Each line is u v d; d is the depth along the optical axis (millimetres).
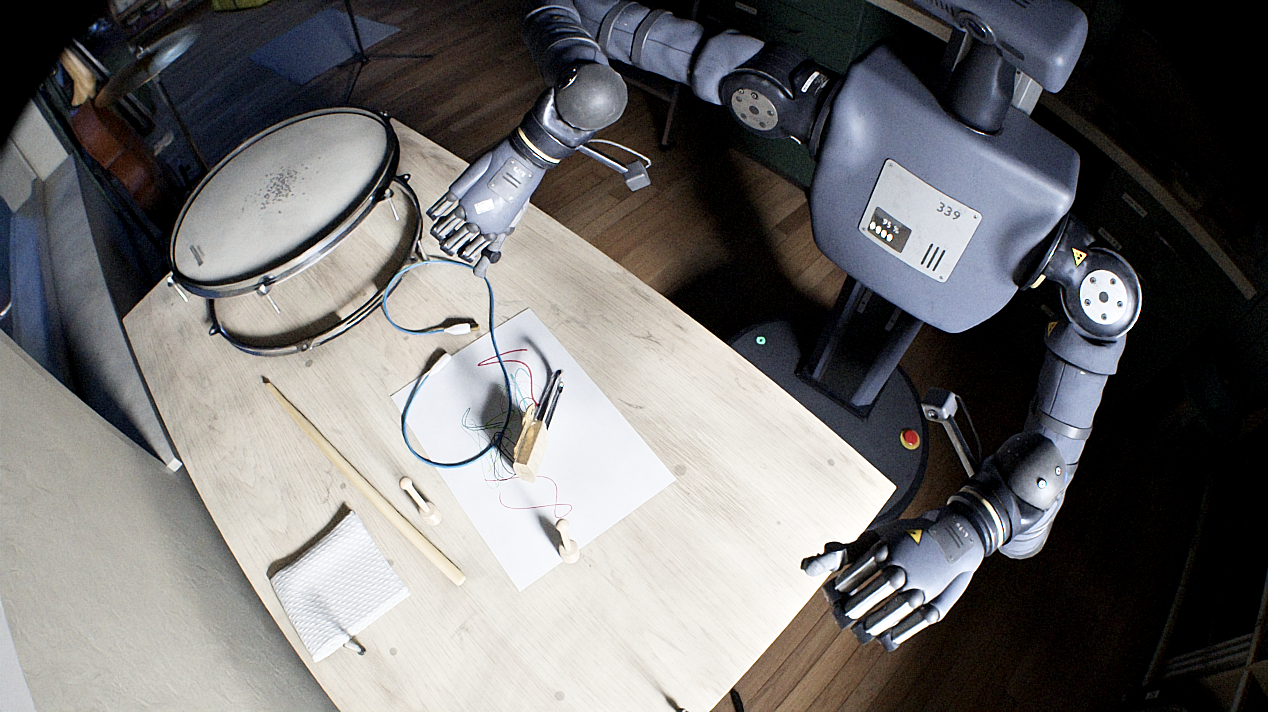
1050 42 312
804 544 672
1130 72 816
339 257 845
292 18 2697
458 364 763
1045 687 1266
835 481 700
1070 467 610
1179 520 1417
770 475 704
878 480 700
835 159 625
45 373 534
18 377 448
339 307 807
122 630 411
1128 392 1274
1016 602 1357
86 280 1041
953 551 421
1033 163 480
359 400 748
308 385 760
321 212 681
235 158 751
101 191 1689
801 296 1706
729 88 623
